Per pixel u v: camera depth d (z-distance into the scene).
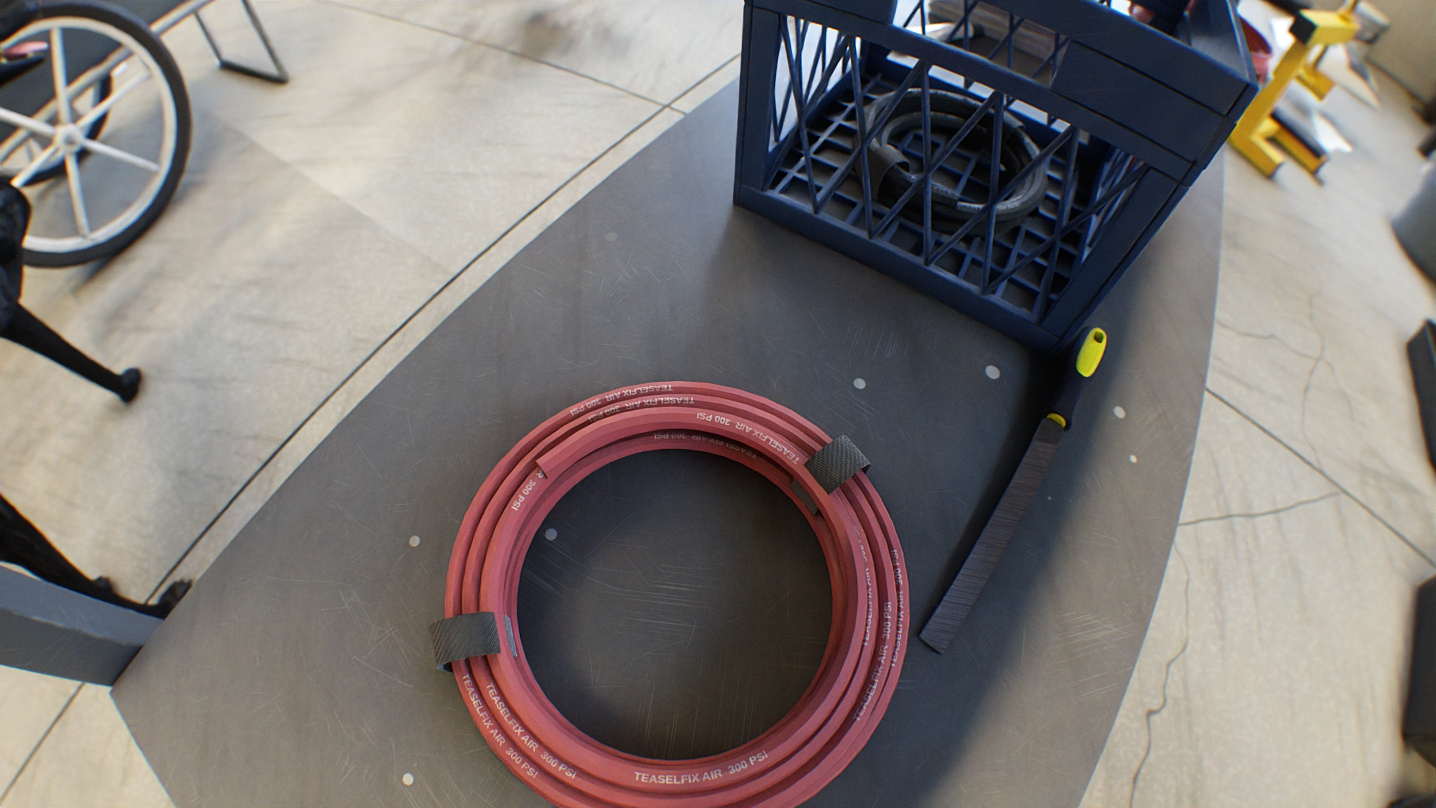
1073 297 0.407
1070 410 0.421
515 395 0.457
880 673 0.318
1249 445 0.667
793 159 0.591
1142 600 0.367
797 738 0.294
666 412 0.387
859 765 0.327
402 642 0.365
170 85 0.820
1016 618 0.367
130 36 0.707
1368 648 0.510
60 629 0.283
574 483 0.406
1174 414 0.441
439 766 0.326
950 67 0.334
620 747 0.335
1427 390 0.674
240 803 0.303
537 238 0.539
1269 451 0.661
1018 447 0.430
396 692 0.348
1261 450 0.662
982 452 0.428
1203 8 0.357
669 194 0.565
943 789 0.316
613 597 0.382
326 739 0.330
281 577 0.384
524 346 0.479
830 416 0.445
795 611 0.376
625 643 0.367
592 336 0.483
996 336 0.481
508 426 0.444
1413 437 0.661
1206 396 0.707
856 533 0.353
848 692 0.309
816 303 0.497
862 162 0.437
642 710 0.347
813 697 0.307
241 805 0.303
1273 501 0.624
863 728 0.307
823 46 0.536
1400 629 0.514
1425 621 0.492
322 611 0.373
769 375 0.463
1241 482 0.640
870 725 0.309
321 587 0.381
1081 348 0.442
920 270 0.484
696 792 0.286
